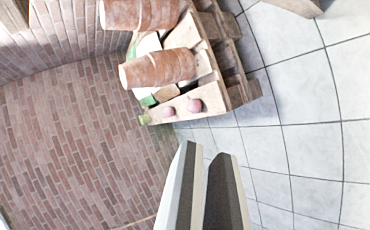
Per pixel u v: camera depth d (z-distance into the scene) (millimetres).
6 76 908
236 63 725
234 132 1082
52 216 1096
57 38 919
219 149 1283
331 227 591
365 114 416
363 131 432
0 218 772
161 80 665
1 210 812
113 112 1577
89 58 1487
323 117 574
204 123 1345
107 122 1537
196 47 720
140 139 1693
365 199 435
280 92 723
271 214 983
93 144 1437
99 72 1535
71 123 1348
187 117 945
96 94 1502
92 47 1314
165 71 656
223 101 668
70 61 1361
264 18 654
